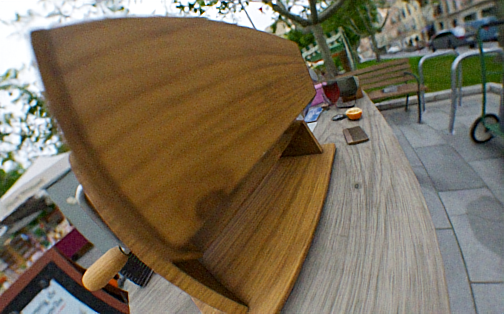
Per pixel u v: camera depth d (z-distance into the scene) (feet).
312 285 0.386
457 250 0.696
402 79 3.999
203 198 0.198
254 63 0.341
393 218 0.433
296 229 0.625
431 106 3.737
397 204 0.471
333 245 0.504
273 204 0.870
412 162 2.622
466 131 1.799
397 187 0.541
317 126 1.863
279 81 0.434
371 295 0.247
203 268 0.534
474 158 1.264
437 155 2.165
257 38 0.372
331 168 0.951
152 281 0.592
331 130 1.556
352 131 1.242
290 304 0.347
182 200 0.173
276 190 0.986
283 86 0.451
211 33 0.236
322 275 0.406
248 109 0.301
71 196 2.080
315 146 1.127
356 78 1.826
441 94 3.438
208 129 0.221
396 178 0.587
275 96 0.399
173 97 0.177
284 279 0.416
